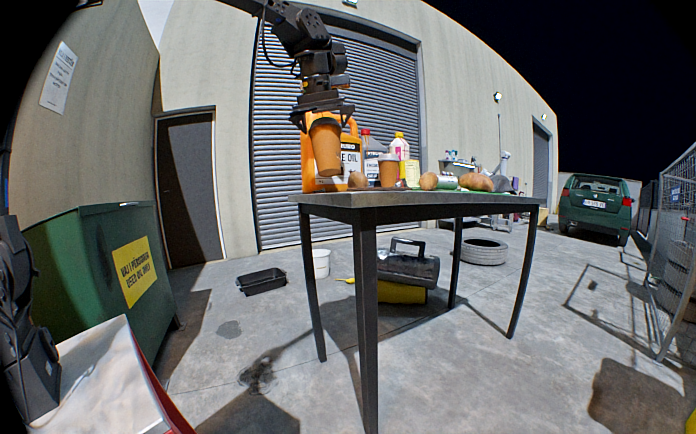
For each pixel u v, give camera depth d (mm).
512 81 5034
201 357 904
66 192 480
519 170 6012
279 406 706
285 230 3095
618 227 2583
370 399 524
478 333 1126
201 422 554
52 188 346
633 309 990
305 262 819
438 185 741
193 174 2180
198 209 2325
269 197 2871
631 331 793
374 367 496
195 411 593
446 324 1242
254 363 926
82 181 630
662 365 438
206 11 1349
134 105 1138
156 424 98
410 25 2934
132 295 642
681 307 386
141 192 1585
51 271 250
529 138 6139
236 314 1351
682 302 383
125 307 567
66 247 295
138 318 653
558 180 8714
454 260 1322
